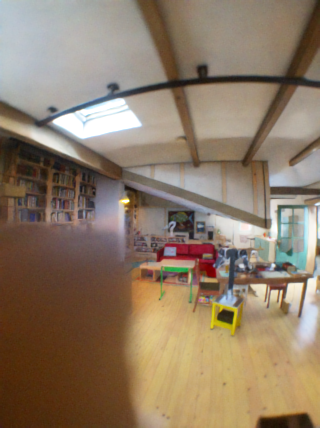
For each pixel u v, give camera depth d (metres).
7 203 2.445
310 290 3.034
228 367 1.446
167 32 0.631
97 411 0.092
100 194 5.051
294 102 1.043
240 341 1.877
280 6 0.371
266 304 2.805
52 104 1.168
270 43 0.597
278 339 1.756
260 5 0.398
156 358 1.670
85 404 0.082
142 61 0.843
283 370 1.215
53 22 0.478
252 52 0.693
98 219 5.041
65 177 3.856
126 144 2.133
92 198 5.115
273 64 0.740
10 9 0.328
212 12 0.491
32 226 0.068
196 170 2.787
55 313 0.077
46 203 3.325
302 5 0.325
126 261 0.185
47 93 1.021
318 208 6.654
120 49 0.738
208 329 2.244
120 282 0.167
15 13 0.357
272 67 0.766
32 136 1.327
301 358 1.298
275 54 0.661
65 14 0.454
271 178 3.550
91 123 1.848
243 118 1.425
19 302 0.057
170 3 0.462
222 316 2.202
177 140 1.945
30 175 2.889
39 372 0.056
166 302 3.208
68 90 1.038
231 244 8.047
